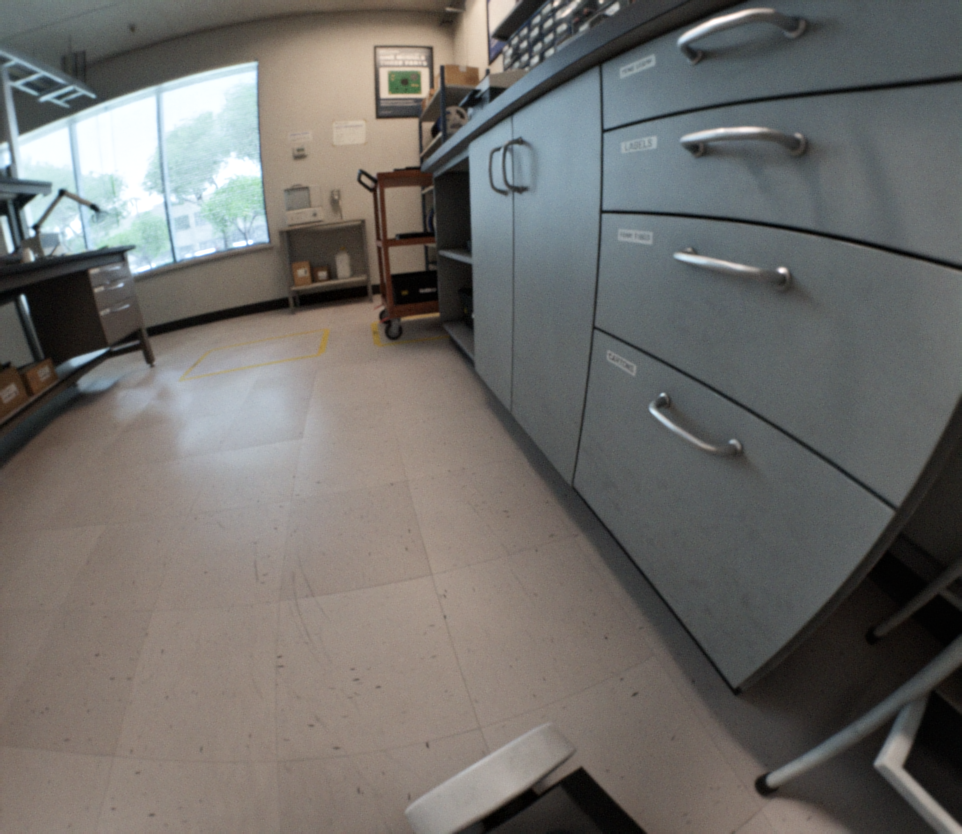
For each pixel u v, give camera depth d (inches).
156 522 28.71
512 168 28.13
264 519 30.60
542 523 30.37
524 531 29.66
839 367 8.24
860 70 4.40
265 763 12.60
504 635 21.27
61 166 64.61
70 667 13.54
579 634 20.89
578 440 26.57
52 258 35.09
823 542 9.04
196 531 28.38
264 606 22.41
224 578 24.16
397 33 85.01
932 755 4.04
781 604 10.64
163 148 81.67
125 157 74.60
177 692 15.02
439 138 81.50
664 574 18.31
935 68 2.81
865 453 7.54
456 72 71.98
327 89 89.24
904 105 3.83
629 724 15.00
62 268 39.58
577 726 15.41
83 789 7.64
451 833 7.34
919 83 3.33
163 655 17.06
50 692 11.38
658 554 18.79
